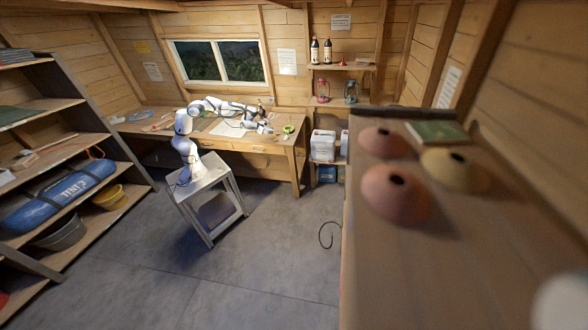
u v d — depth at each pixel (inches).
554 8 20.45
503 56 26.85
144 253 67.14
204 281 59.73
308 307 53.92
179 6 70.89
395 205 17.68
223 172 62.40
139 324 51.84
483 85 30.42
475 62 29.47
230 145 73.84
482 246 15.37
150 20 75.51
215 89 88.31
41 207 55.98
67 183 62.40
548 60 20.84
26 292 54.60
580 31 18.07
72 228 64.39
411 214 17.26
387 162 23.90
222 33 73.90
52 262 61.08
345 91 81.57
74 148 63.52
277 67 80.64
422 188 19.73
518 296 12.70
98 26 80.67
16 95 62.32
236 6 70.40
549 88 20.60
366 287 13.31
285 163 93.51
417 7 59.63
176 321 52.16
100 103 83.87
